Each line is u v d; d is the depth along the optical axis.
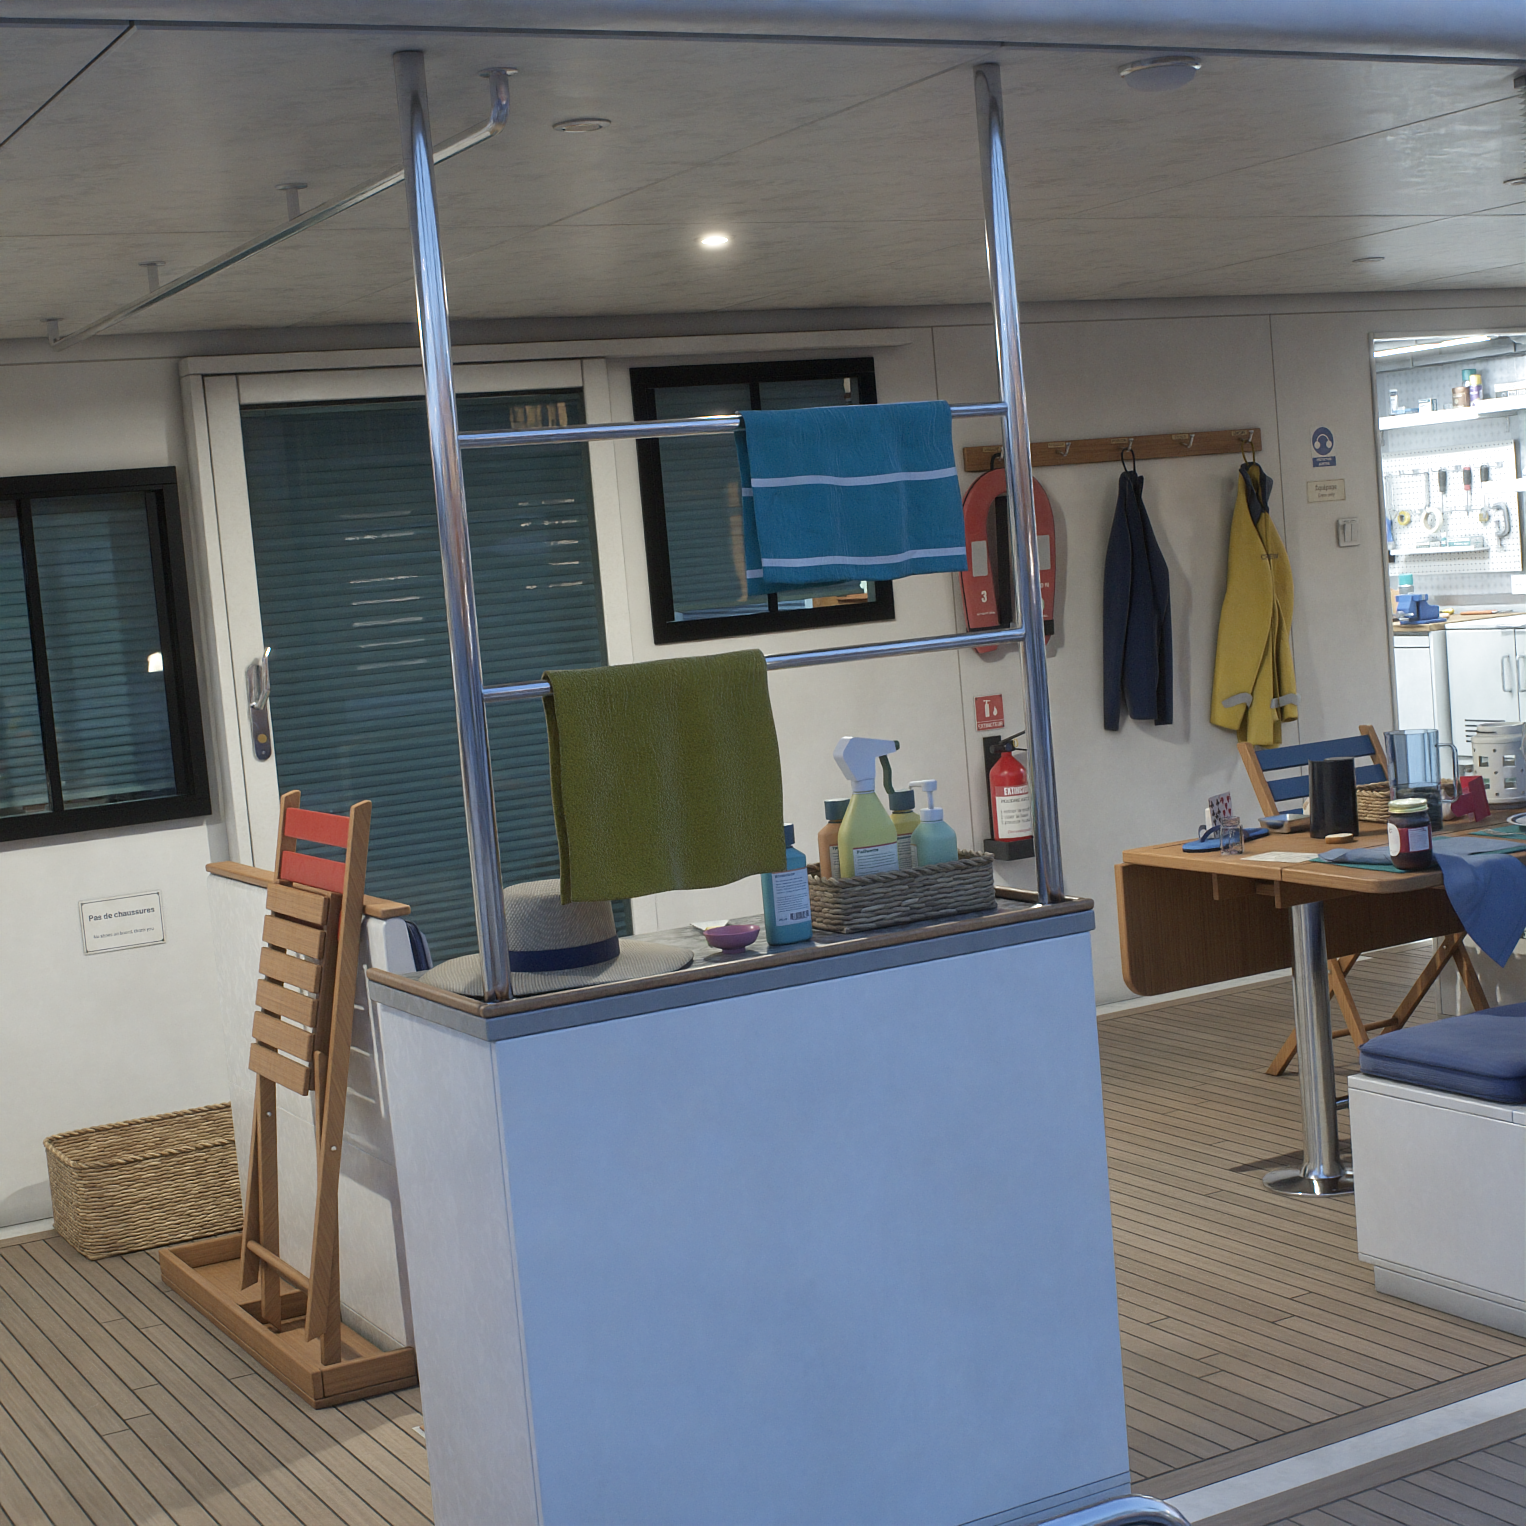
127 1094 5.966
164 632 5.960
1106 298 7.257
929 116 3.812
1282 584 7.623
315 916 4.447
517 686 3.108
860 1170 3.332
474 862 3.090
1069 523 7.261
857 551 3.335
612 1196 3.152
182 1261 5.138
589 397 6.409
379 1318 4.615
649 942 3.535
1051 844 3.505
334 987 4.438
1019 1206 3.461
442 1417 3.417
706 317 6.655
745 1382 3.257
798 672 6.833
